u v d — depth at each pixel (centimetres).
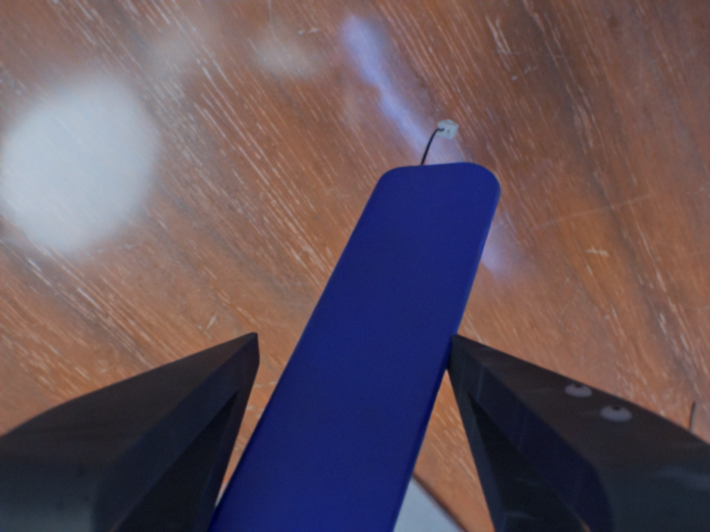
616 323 41.3
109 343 34.8
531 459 9.2
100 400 9.2
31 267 32.0
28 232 31.1
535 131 34.0
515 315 39.4
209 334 35.8
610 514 6.8
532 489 10.9
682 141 36.0
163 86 29.3
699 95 34.9
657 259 39.6
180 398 9.5
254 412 38.9
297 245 34.3
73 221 31.3
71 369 35.1
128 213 31.7
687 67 34.0
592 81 33.3
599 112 34.2
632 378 43.9
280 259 34.5
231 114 30.5
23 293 32.5
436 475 44.5
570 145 34.8
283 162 32.1
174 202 31.9
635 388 44.4
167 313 34.7
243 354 13.1
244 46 29.2
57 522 6.8
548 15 31.3
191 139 30.7
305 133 31.6
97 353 34.9
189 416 9.8
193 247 33.2
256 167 31.9
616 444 7.7
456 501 46.1
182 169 31.2
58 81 28.3
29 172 29.9
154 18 27.9
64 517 6.8
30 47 27.4
